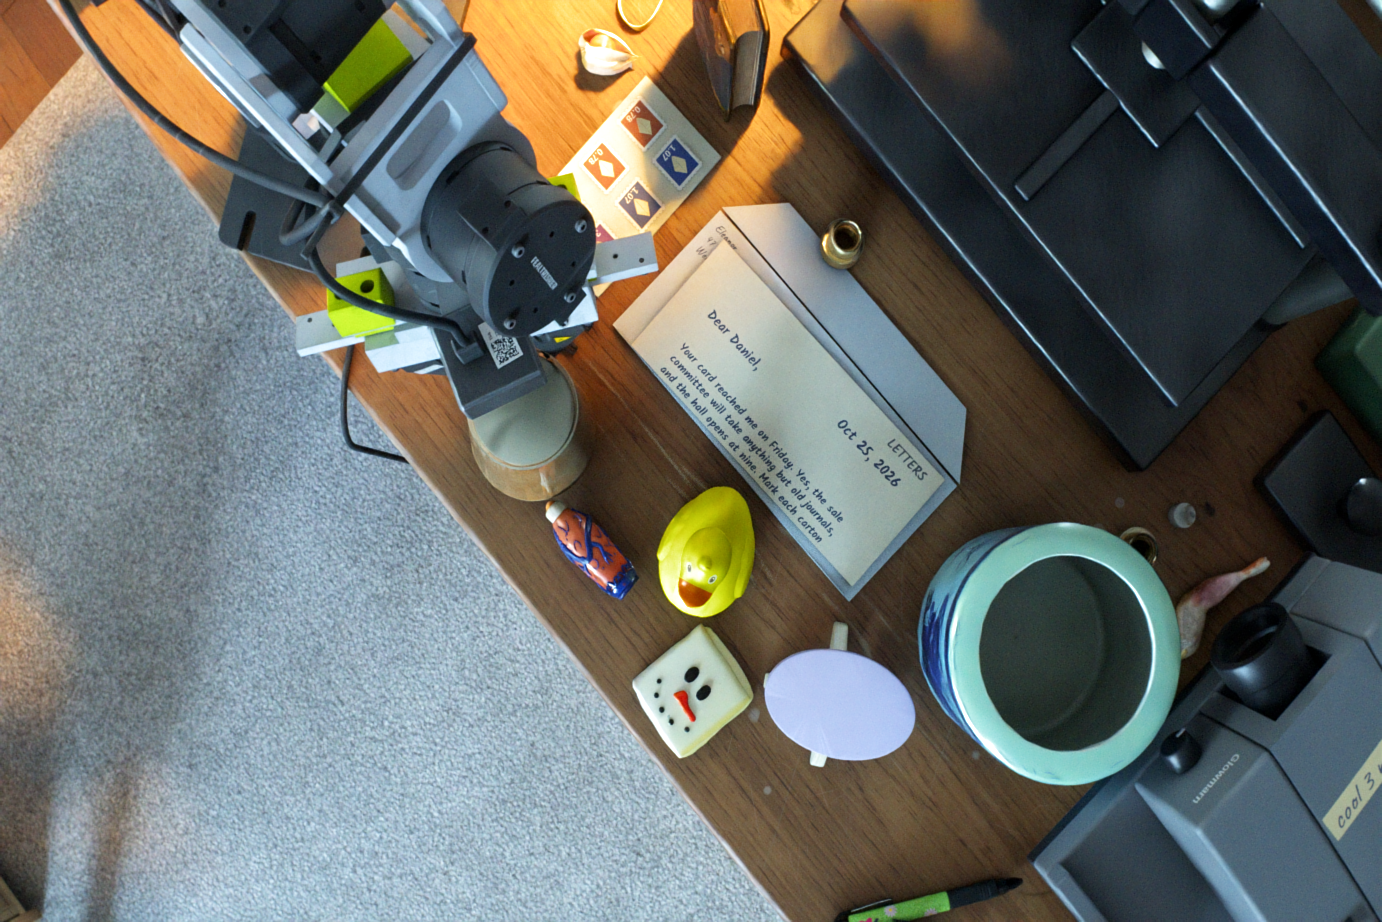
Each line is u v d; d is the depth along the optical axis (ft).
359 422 5.266
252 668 5.230
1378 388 2.476
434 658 5.232
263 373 5.272
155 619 5.236
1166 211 2.238
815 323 2.638
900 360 2.650
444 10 1.429
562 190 1.591
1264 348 2.662
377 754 5.218
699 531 2.462
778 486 2.619
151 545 5.247
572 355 2.659
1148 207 2.238
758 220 2.654
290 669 5.230
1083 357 2.529
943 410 2.646
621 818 5.211
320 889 5.199
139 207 5.296
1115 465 2.653
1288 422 2.657
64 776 5.212
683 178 2.663
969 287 2.666
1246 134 2.023
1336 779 2.123
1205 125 2.229
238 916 5.194
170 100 2.677
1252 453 2.654
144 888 5.197
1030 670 2.572
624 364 2.659
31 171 5.301
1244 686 2.187
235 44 1.398
